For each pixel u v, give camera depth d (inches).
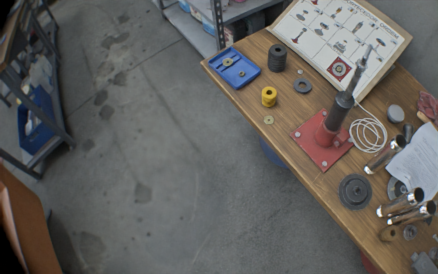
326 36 32.73
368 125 29.43
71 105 60.47
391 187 25.16
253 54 34.77
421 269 19.67
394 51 28.17
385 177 26.17
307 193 49.74
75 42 75.00
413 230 22.76
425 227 22.81
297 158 27.48
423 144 28.04
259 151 54.18
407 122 29.67
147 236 44.86
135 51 69.55
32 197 33.99
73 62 69.43
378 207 24.48
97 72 66.18
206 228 46.30
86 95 62.02
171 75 64.32
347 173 26.56
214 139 55.50
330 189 25.75
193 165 52.59
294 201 48.99
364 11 30.19
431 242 21.77
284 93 31.56
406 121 29.74
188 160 53.11
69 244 41.66
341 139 24.86
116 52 69.93
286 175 51.63
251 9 46.27
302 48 34.30
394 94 31.84
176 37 71.69
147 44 70.79
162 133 56.15
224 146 54.72
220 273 41.95
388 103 31.07
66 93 62.79
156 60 67.22
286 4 51.29
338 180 26.20
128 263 41.58
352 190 25.10
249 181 51.05
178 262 42.66
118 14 80.97
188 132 56.29
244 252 44.12
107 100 60.90
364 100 31.22
